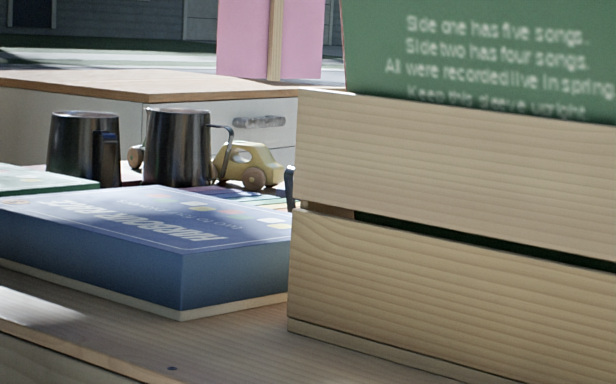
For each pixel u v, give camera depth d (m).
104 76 3.146
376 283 0.922
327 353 0.930
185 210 1.181
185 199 1.246
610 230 0.797
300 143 0.959
